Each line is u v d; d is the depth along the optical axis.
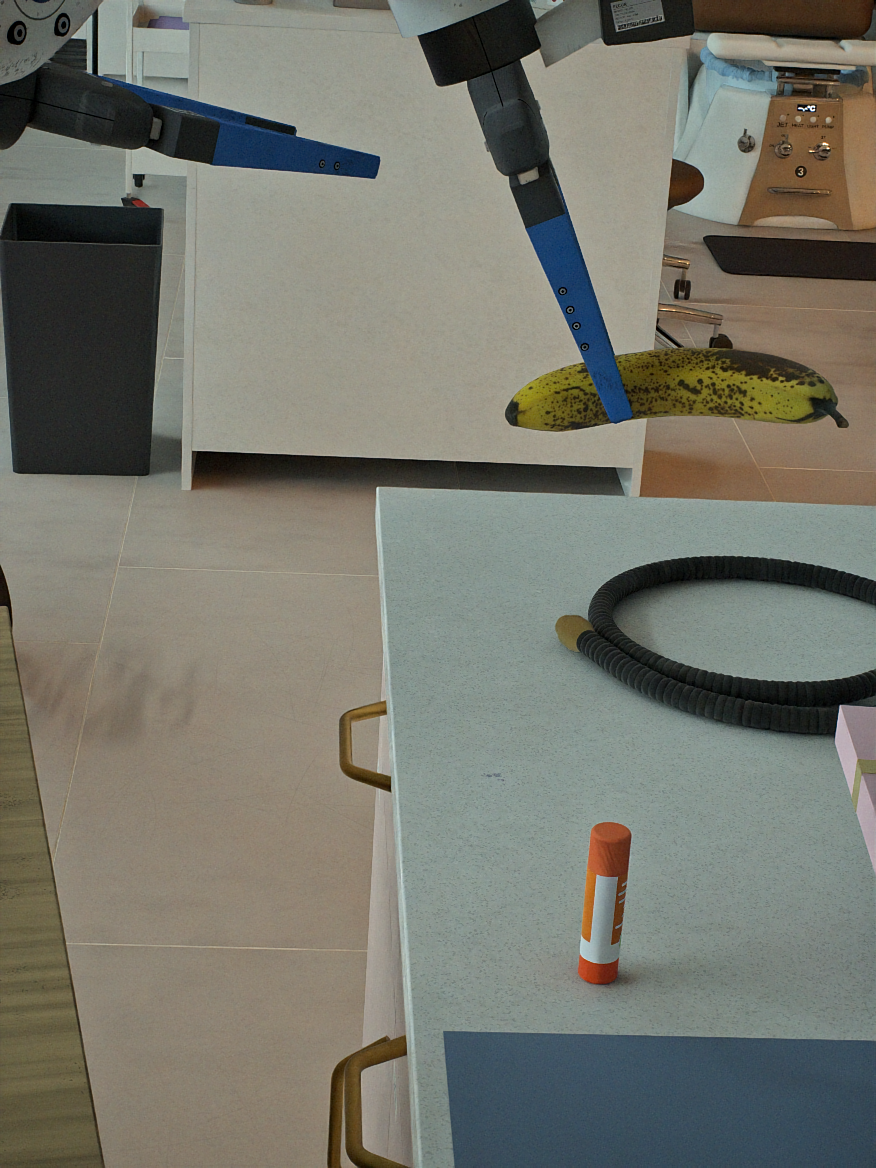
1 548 4.050
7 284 4.244
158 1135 2.511
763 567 1.689
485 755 1.406
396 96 4.112
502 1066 1.100
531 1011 1.147
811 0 7.011
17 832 1.344
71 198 6.495
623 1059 1.111
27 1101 1.102
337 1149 1.575
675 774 1.398
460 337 4.289
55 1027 1.161
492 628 1.587
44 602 3.841
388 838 1.676
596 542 1.751
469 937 1.208
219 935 2.901
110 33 7.788
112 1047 2.660
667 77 4.123
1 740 1.452
